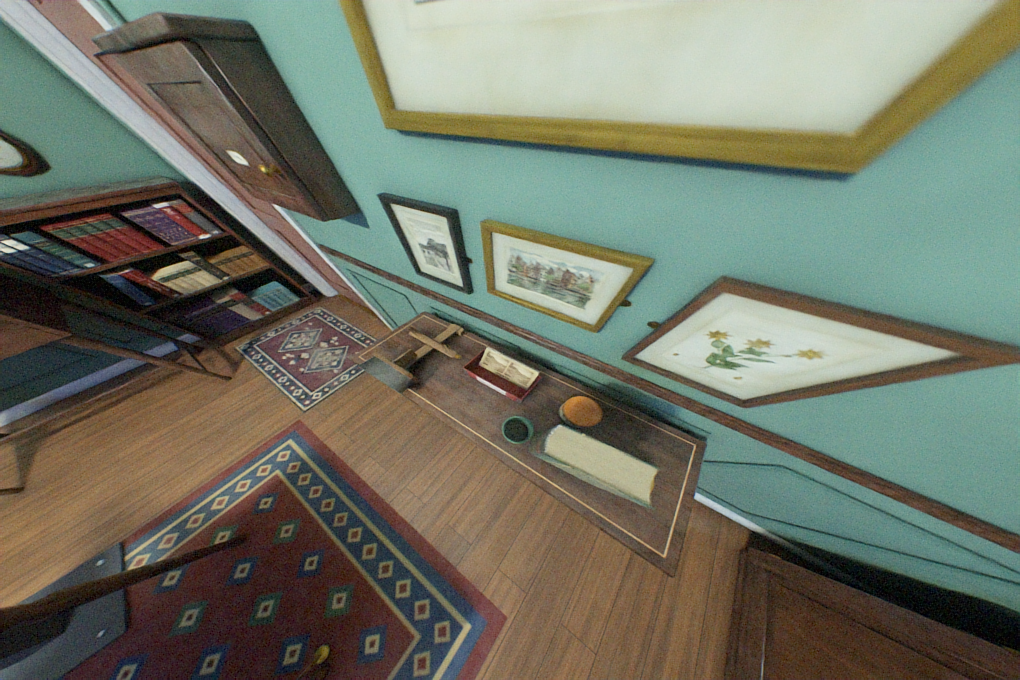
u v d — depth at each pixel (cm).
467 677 74.4
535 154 26.2
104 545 97.1
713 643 78.5
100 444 124.7
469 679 74.2
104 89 90.0
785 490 58.3
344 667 75.9
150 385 149.1
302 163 43.8
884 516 44.9
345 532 98.8
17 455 121.4
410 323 83.6
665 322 34.4
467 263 50.6
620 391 61.9
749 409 41.4
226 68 32.4
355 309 197.5
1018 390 21.0
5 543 97.8
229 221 152.5
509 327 63.6
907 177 15.4
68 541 98.1
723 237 23.3
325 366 157.2
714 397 43.8
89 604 85.0
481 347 75.6
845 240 19.1
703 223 23.2
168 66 34.7
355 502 105.8
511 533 98.2
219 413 135.8
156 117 96.9
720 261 25.1
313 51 30.1
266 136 38.8
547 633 80.3
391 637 79.9
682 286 29.6
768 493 64.7
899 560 56.6
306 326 183.6
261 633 80.8
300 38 29.6
